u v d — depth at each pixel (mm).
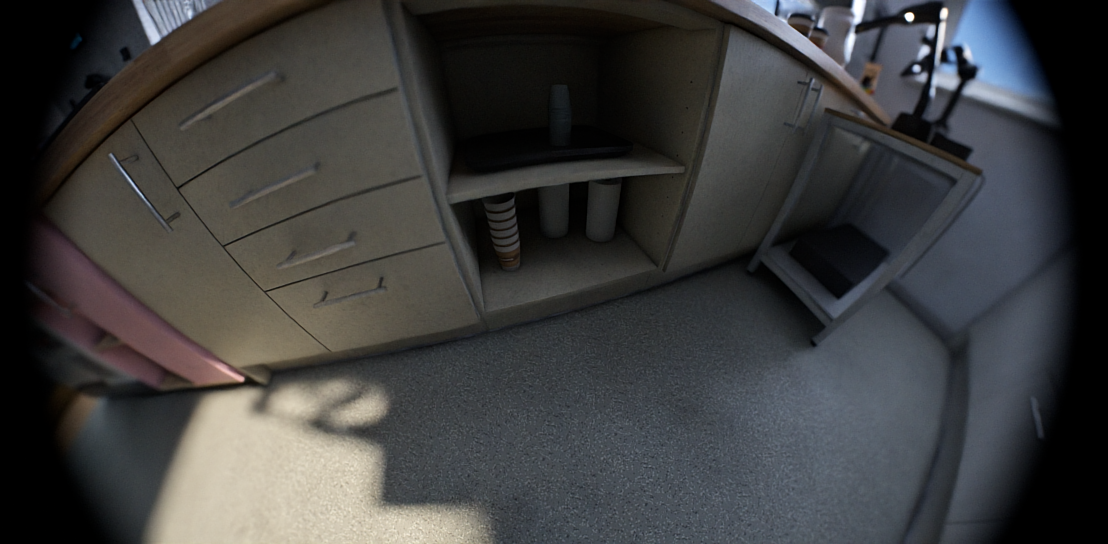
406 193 360
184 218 185
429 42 383
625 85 639
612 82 696
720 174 537
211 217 216
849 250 679
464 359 713
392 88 249
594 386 641
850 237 758
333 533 286
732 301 835
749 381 587
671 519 357
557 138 579
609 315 828
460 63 606
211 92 125
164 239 174
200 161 163
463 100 694
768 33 266
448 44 511
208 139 155
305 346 497
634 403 594
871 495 226
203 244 229
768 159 549
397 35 214
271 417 468
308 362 628
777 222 743
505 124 797
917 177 508
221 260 265
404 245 422
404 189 354
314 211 310
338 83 213
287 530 250
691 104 441
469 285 568
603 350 728
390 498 388
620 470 464
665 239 690
